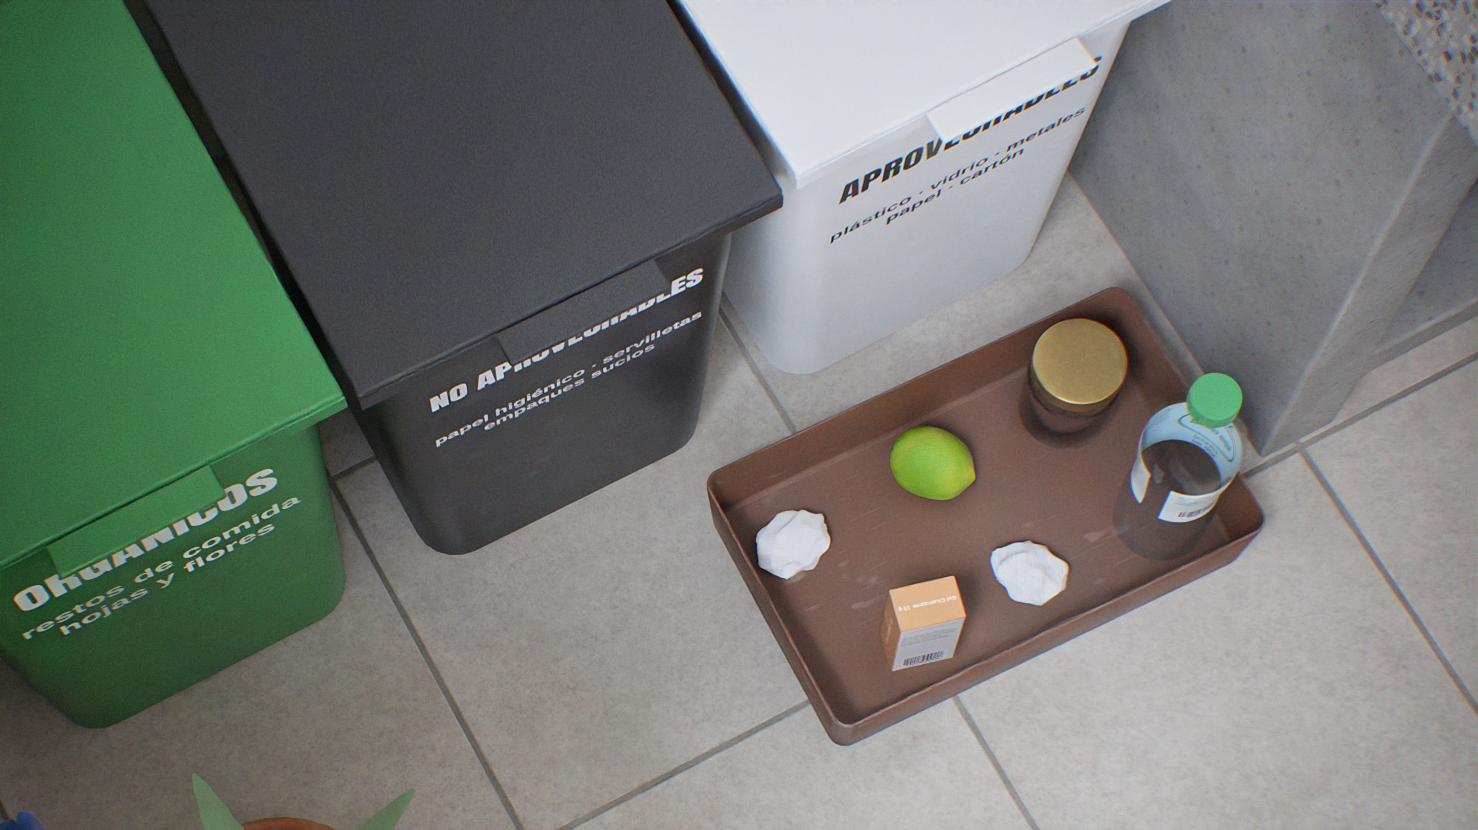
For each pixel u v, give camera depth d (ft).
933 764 6.091
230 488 5.216
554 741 6.139
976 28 5.165
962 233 6.004
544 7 5.212
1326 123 5.174
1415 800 6.026
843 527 6.262
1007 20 5.168
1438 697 6.099
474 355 5.052
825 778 6.090
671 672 6.181
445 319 5.013
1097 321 6.321
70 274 5.069
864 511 6.273
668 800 6.087
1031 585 6.127
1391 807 6.023
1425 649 6.135
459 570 6.276
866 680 6.145
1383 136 4.990
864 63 5.150
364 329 5.013
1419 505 6.243
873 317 6.222
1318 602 6.179
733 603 6.227
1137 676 6.139
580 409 5.739
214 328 5.024
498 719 6.160
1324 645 6.146
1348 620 6.163
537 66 5.172
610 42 5.183
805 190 5.351
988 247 6.187
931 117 5.113
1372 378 6.346
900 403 6.215
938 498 6.197
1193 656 6.149
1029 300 6.439
